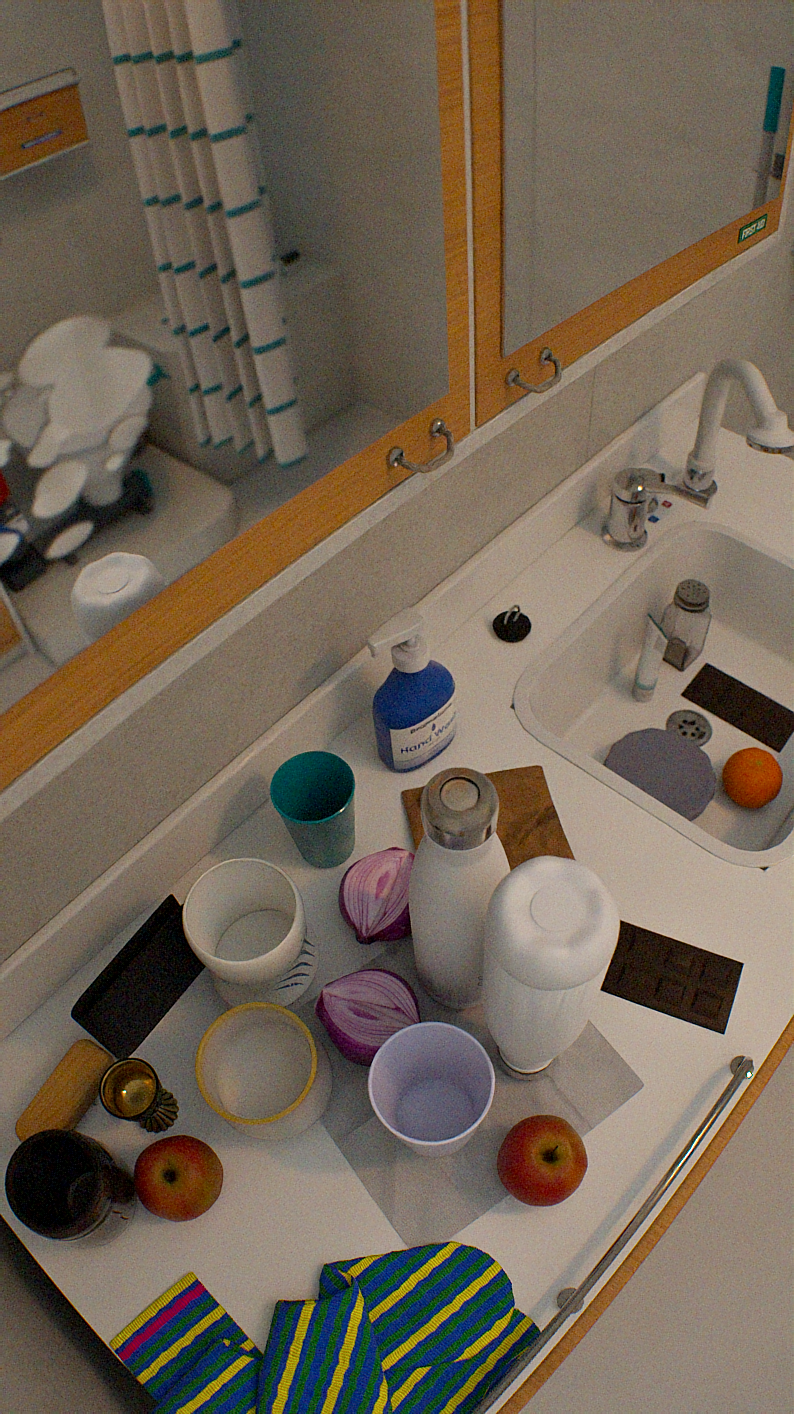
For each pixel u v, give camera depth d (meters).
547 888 0.441
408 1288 0.533
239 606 0.437
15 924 0.621
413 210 0.374
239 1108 0.603
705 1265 1.219
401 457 0.464
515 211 0.428
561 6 0.360
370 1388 0.478
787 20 0.523
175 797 0.700
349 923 0.670
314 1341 0.496
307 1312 0.508
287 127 0.298
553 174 0.433
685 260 0.606
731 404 1.235
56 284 0.267
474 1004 0.640
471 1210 0.567
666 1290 1.201
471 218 0.413
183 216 0.289
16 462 0.294
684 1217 1.271
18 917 0.620
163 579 0.382
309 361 0.379
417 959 0.620
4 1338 0.460
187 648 0.422
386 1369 0.497
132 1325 0.519
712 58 0.480
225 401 0.355
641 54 0.427
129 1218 0.544
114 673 0.392
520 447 0.834
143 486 0.346
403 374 0.434
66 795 0.599
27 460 0.297
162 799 0.688
